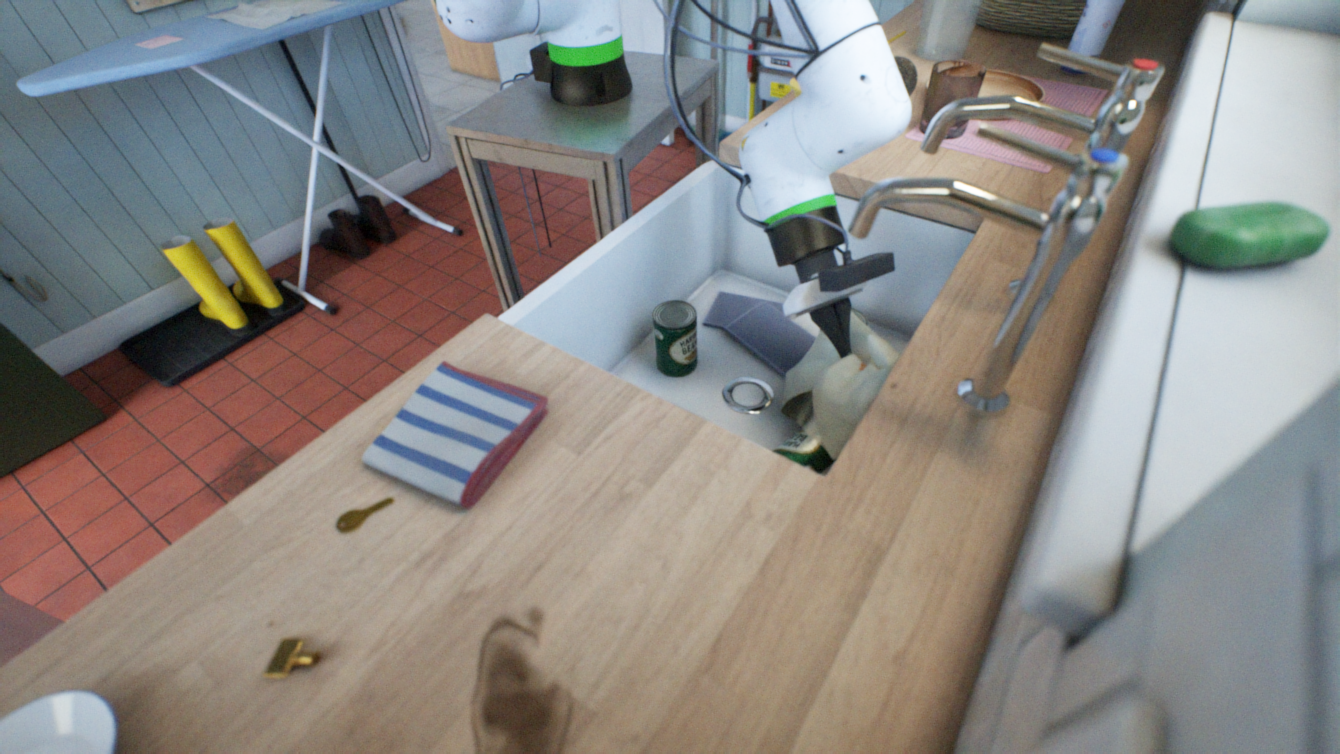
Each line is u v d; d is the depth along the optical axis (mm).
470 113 1069
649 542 497
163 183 2048
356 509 531
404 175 2769
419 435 564
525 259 2397
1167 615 197
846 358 814
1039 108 570
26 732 401
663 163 2919
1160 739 168
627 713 407
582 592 469
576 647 440
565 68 1038
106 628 465
